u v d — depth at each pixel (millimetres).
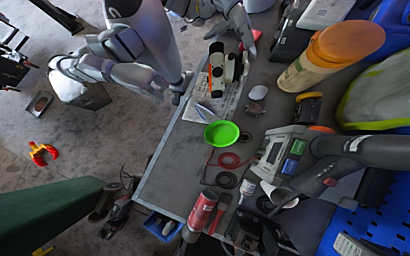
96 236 1425
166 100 1465
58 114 1765
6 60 1642
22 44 1944
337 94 372
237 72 346
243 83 428
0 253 673
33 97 1847
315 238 340
